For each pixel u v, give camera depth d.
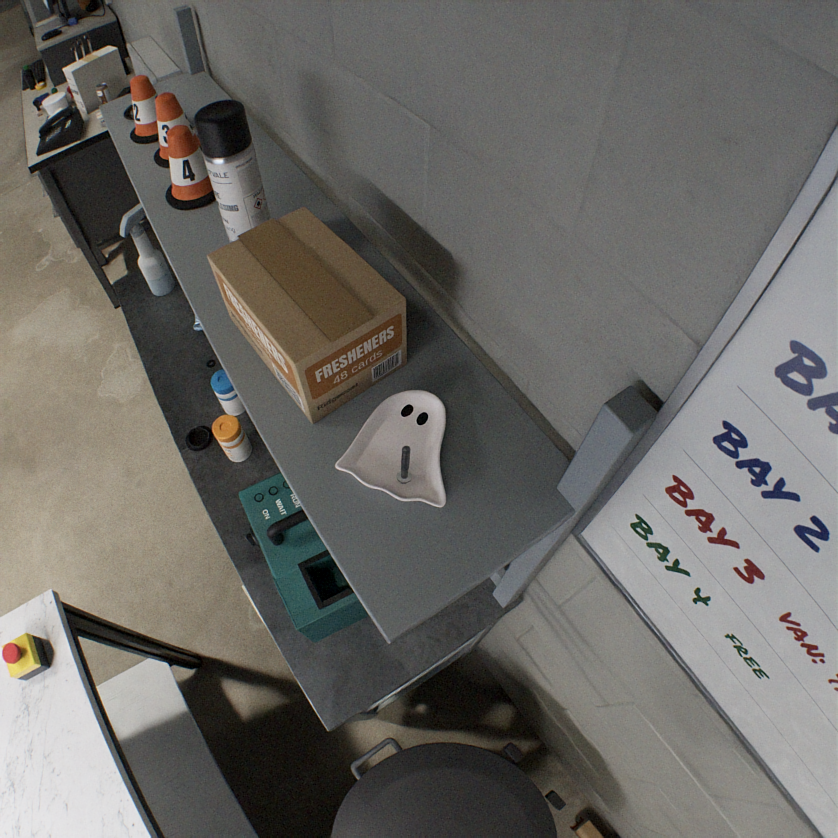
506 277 0.520
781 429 0.302
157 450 2.088
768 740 0.451
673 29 0.241
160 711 1.371
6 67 4.622
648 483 0.456
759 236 0.269
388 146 0.580
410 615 0.471
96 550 1.848
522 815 0.900
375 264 0.702
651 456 0.435
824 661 0.342
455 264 0.593
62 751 0.757
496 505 0.530
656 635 0.561
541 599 0.898
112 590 1.773
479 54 0.380
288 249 0.555
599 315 0.430
